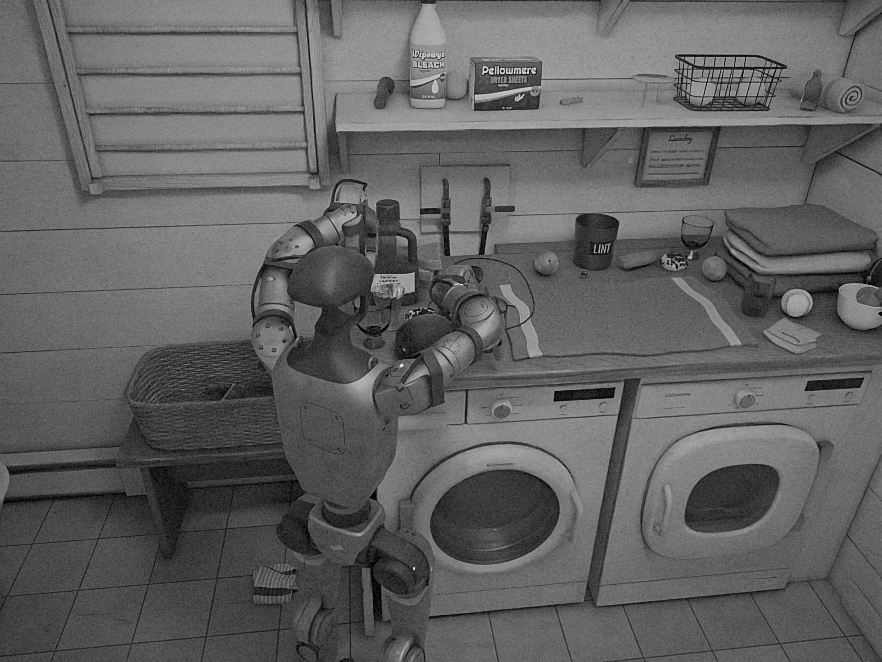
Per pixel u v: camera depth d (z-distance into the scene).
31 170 1.887
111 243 2.020
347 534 1.340
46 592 2.114
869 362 1.678
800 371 1.702
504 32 1.856
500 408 1.642
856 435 1.894
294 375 1.176
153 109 1.812
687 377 1.668
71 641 1.976
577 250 2.015
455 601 2.023
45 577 2.160
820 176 2.150
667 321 1.767
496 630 2.031
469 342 1.194
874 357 1.671
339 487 1.265
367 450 1.193
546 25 1.860
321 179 1.951
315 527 1.370
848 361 1.668
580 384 1.666
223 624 2.032
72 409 2.290
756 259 1.862
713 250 2.153
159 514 2.127
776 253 1.812
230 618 2.049
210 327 2.199
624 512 1.886
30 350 2.163
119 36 1.736
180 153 1.900
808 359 1.649
